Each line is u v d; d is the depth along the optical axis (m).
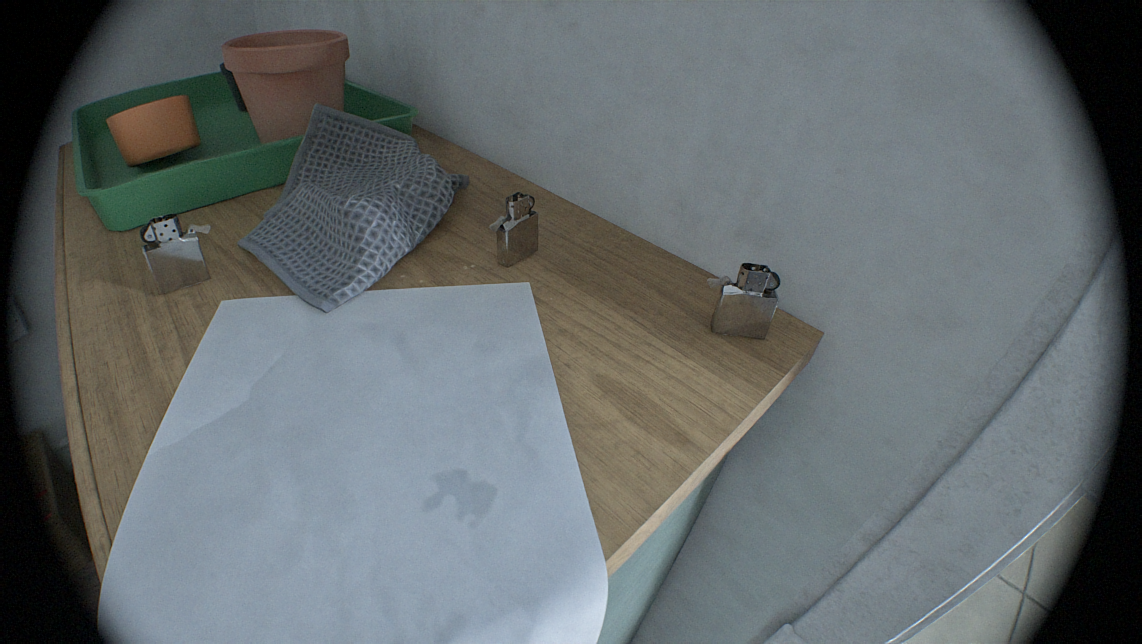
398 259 0.350
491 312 0.322
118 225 0.361
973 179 0.239
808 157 0.300
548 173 0.480
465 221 0.421
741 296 0.305
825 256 0.318
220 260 0.346
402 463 0.226
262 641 0.160
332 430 0.237
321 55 0.448
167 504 0.195
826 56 0.268
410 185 0.377
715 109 0.332
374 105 0.572
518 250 0.366
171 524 0.189
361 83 0.685
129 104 0.570
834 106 0.276
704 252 0.387
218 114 0.614
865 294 0.308
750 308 0.309
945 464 0.459
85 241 0.354
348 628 0.168
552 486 0.225
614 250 0.403
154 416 0.232
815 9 0.260
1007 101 0.212
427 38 0.531
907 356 0.303
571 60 0.403
